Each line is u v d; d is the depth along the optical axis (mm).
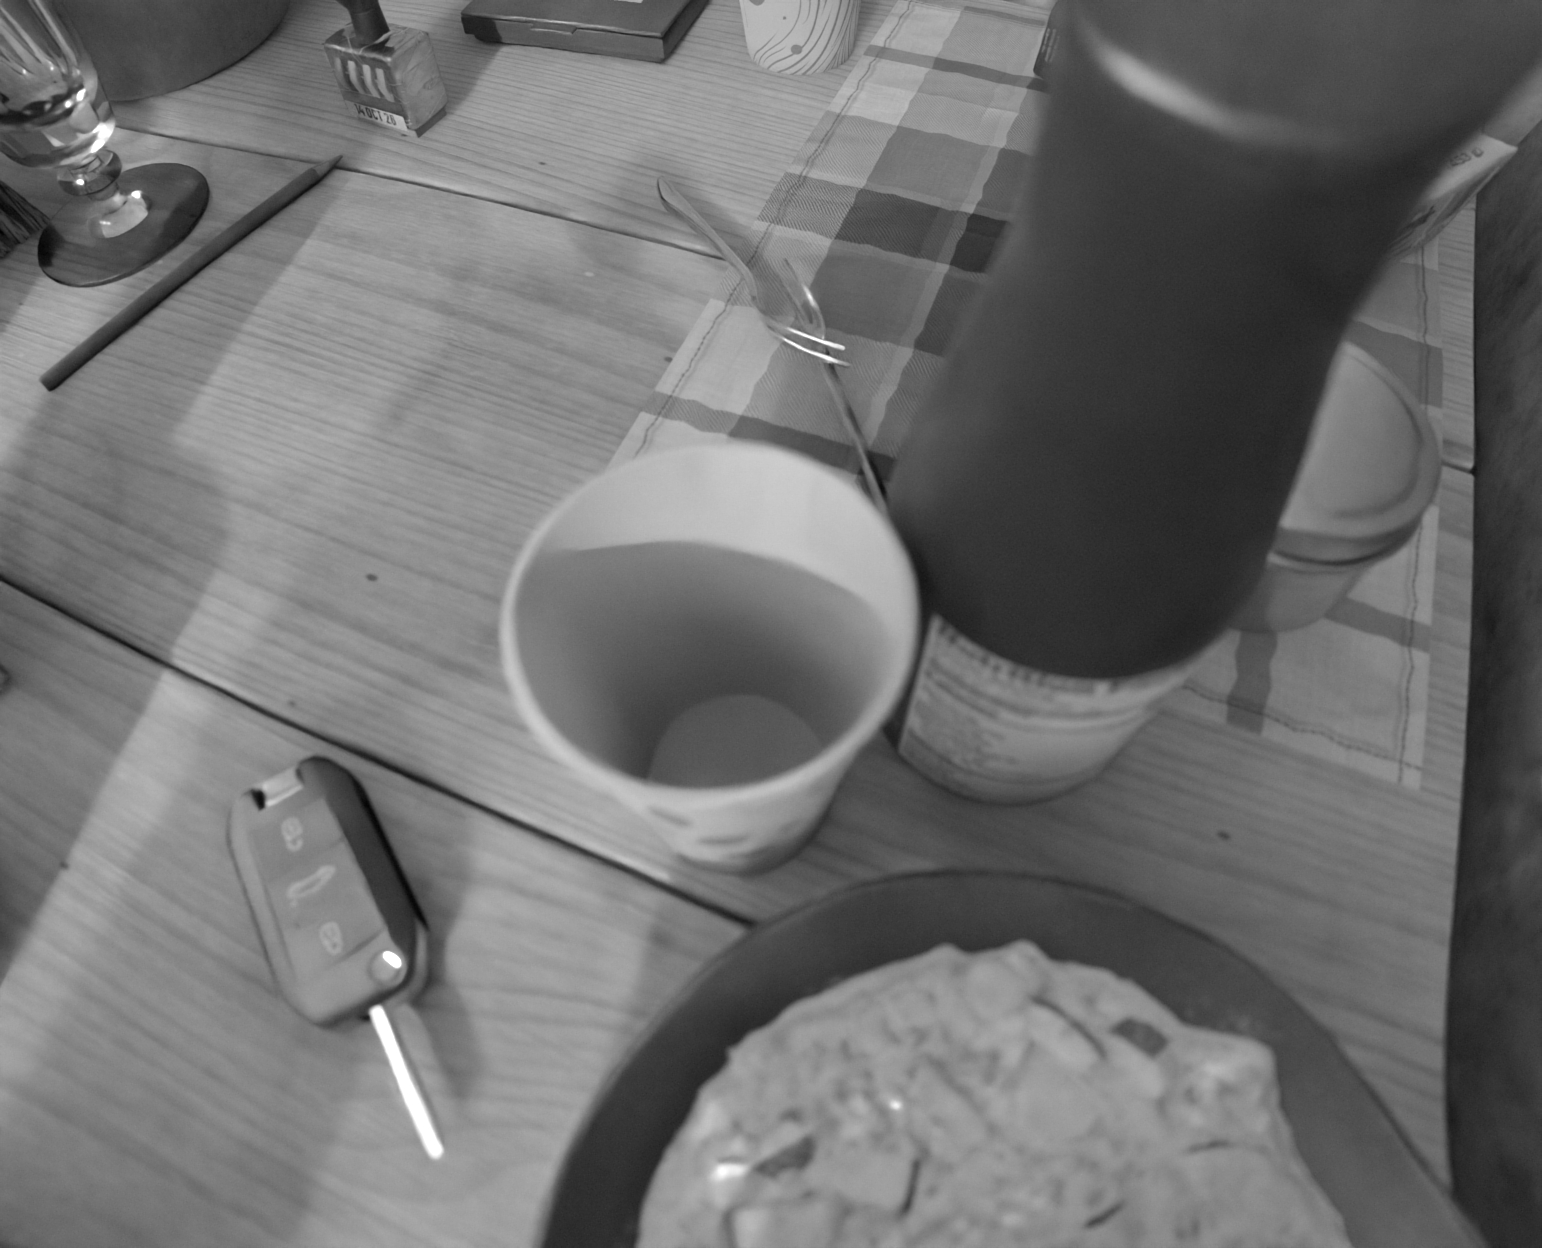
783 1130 196
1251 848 259
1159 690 198
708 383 351
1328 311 117
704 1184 195
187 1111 236
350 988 237
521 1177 228
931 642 204
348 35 409
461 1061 242
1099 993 207
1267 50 97
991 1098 199
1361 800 263
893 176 404
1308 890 252
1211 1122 191
